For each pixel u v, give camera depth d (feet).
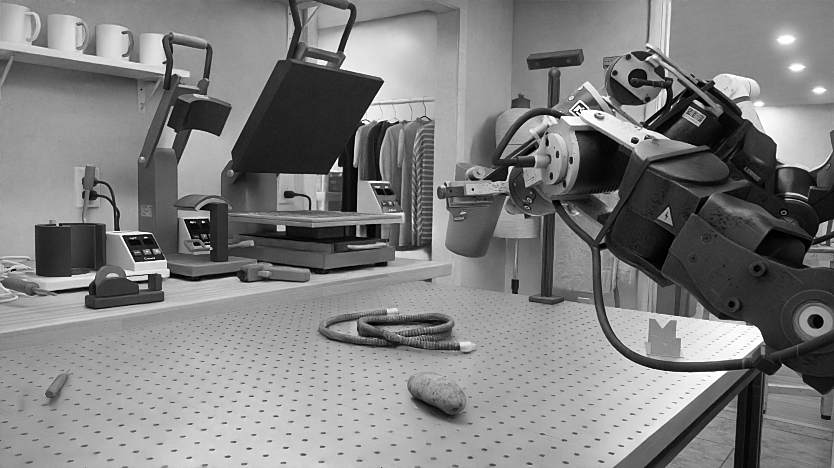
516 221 10.901
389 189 7.163
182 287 5.022
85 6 5.985
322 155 6.939
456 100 10.778
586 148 1.636
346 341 3.550
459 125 10.818
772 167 2.212
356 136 12.428
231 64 7.273
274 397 2.651
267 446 2.164
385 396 2.690
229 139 7.315
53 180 5.860
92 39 6.053
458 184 2.007
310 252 5.891
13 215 5.619
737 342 3.752
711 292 1.306
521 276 12.233
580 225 10.647
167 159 6.007
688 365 1.272
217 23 7.098
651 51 2.282
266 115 5.984
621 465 2.115
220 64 7.160
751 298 1.247
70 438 2.198
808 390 10.004
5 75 5.319
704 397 2.867
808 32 14.478
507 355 3.370
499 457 2.113
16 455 2.068
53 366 3.024
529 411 2.546
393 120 13.881
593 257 1.590
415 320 4.057
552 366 3.182
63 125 5.898
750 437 4.089
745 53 16.866
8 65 5.255
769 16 13.198
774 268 1.222
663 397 2.747
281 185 7.925
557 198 1.752
